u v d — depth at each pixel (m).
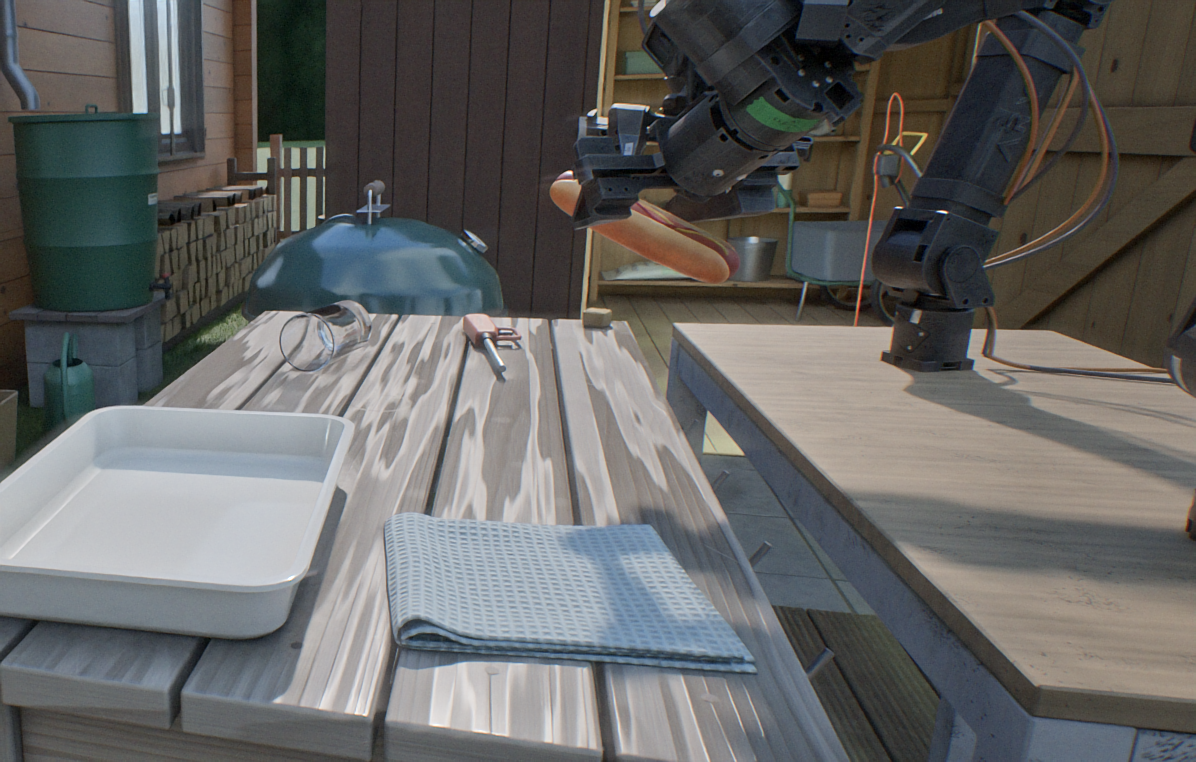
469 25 3.253
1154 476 0.684
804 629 2.222
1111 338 2.359
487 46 3.253
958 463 0.719
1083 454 0.730
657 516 0.681
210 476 0.773
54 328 4.037
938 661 0.537
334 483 0.644
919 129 5.703
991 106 0.911
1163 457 0.719
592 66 3.177
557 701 0.470
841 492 0.675
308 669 0.503
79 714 0.509
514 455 0.811
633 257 6.320
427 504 0.734
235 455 0.809
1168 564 0.554
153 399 1.006
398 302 1.674
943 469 0.708
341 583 0.595
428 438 0.860
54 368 3.538
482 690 0.480
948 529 0.608
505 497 0.722
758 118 0.617
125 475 0.781
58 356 4.064
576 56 3.183
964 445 0.756
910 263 0.942
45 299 4.060
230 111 7.491
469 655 0.512
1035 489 0.667
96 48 5.086
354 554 0.635
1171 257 2.194
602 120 0.886
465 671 0.497
